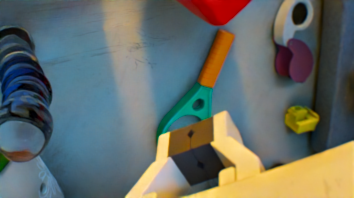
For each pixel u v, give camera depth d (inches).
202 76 17.84
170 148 6.60
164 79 17.97
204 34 17.60
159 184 6.29
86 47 16.74
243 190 4.60
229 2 11.35
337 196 3.77
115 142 18.60
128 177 19.45
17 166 14.69
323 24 18.24
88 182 19.09
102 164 18.89
